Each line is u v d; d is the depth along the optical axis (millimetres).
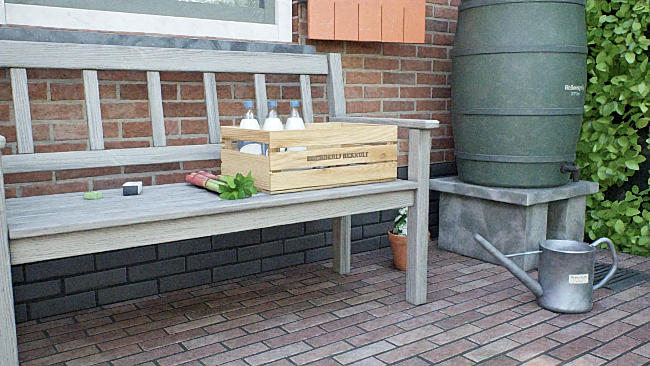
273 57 2187
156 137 1928
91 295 2009
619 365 1578
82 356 1647
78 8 1948
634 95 2609
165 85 2079
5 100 1788
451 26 2905
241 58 2110
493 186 2497
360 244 2711
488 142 2452
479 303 2050
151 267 2124
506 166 2438
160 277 2152
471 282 2285
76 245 1371
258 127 1933
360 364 1587
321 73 2309
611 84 2748
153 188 1844
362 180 1908
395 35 2509
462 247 2665
